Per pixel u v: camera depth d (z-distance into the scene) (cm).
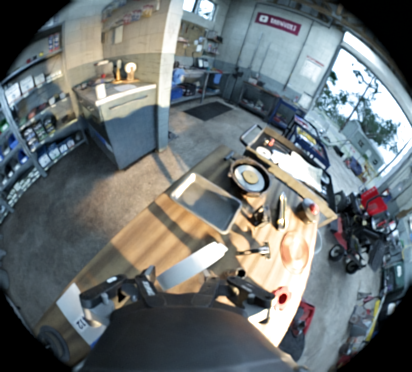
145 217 35.0
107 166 139.7
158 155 166.3
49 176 106.2
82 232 89.7
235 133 239.7
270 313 5.7
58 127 97.9
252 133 257.5
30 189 83.4
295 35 131.0
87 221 97.4
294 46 156.7
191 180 45.0
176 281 11.8
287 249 36.7
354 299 71.4
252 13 132.9
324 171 78.1
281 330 19.6
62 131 124.1
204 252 14.1
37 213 75.3
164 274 12.5
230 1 118.3
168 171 154.1
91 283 20.1
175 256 30.7
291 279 30.6
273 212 44.9
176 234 34.3
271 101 300.9
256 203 45.7
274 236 39.2
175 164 162.7
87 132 169.9
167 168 156.5
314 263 114.9
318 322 63.7
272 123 335.7
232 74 287.9
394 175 115.5
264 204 46.2
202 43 217.0
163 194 40.6
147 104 108.4
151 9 36.4
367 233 81.1
